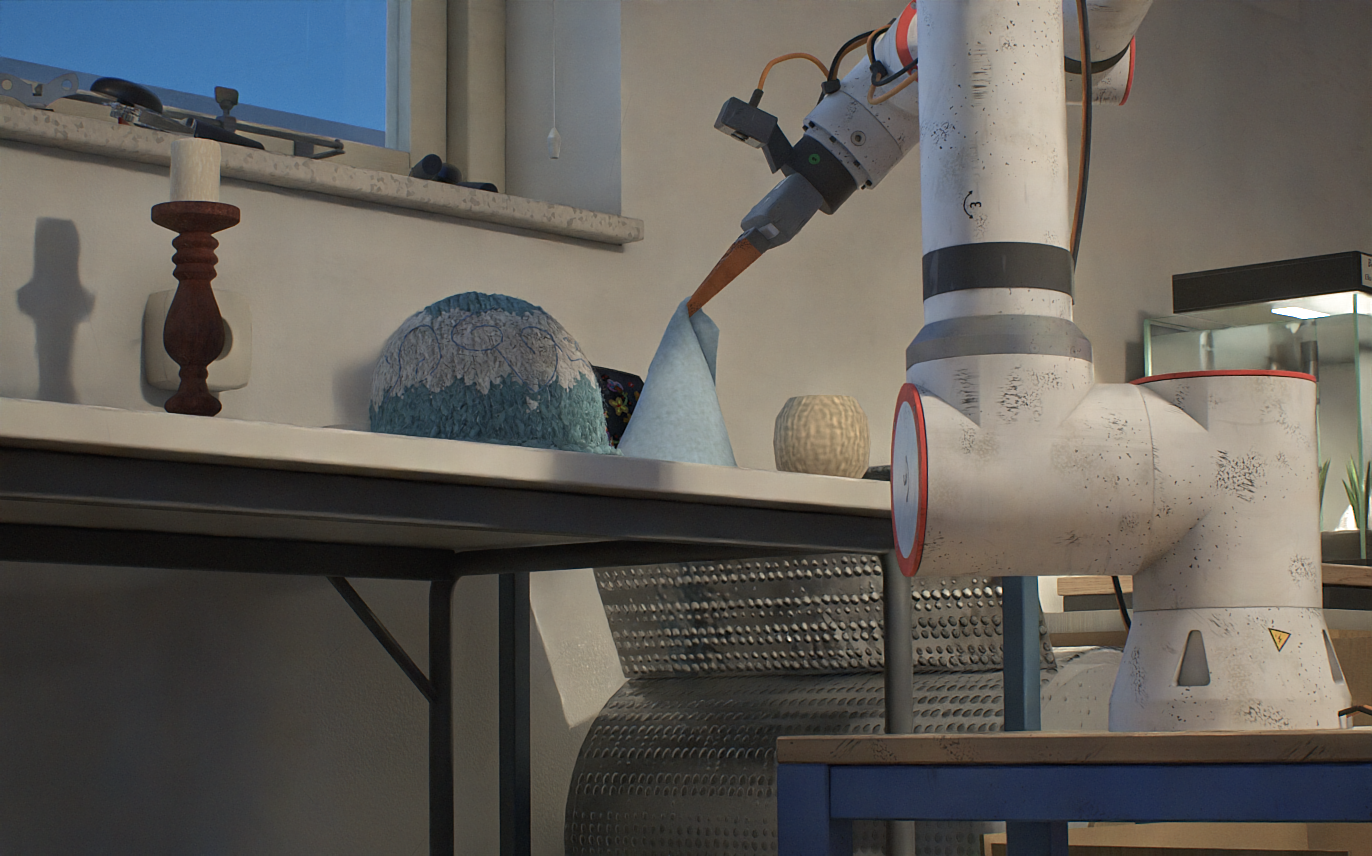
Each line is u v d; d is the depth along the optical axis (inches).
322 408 96.77
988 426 63.16
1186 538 63.63
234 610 93.16
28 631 86.91
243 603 93.48
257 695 93.61
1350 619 111.35
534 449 69.14
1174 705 62.77
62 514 78.79
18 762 86.22
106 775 88.70
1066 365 63.73
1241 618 62.97
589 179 110.37
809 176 84.78
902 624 81.62
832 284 118.50
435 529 85.83
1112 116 136.01
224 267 93.98
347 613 96.89
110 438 59.51
